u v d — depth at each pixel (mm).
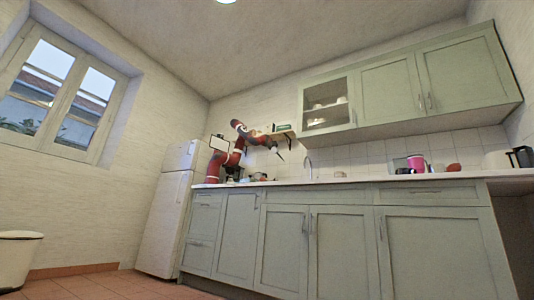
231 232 1636
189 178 2058
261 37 2209
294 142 2287
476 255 910
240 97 3062
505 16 1287
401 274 1019
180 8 1976
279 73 2701
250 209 1615
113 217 2078
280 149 2354
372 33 2065
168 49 2466
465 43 1459
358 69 1829
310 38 2174
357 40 2152
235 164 2162
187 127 2991
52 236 1690
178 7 1969
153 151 2509
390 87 1633
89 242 1893
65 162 1803
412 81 1553
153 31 2244
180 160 2217
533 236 1192
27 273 1422
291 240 1363
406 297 982
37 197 1639
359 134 1757
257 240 1487
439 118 1436
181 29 2193
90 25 2066
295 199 1438
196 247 1774
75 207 1832
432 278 957
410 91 1544
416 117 1457
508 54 1299
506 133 1400
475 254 912
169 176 2224
